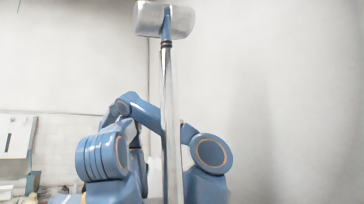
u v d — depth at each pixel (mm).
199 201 380
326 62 409
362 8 363
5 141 1058
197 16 929
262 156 529
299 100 453
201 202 378
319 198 397
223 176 401
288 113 474
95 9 1619
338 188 370
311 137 422
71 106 1323
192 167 434
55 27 1473
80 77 1403
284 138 477
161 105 409
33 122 1147
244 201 570
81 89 1378
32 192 928
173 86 406
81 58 1451
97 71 1452
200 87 846
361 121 349
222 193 380
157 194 829
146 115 563
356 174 348
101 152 334
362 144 345
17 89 1266
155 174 856
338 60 390
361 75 355
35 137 1201
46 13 1490
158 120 531
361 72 356
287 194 458
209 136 446
